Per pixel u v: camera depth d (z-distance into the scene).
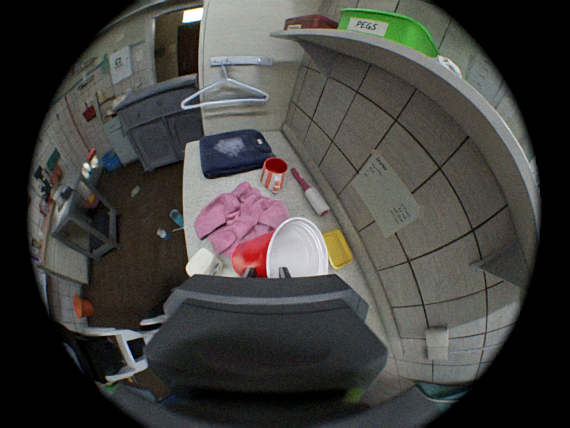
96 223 0.688
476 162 0.097
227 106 0.539
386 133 0.289
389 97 0.233
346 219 0.498
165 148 1.291
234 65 0.377
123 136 1.006
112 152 1.140
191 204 0.454
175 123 1.116
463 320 0.096
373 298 0.416
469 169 0.118
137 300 0.744
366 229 0.441
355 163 0.421
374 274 0.408
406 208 0.292
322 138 0.528
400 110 0.225
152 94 0.680
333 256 0.468
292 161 0.660
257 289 0.067
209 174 0.488
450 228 0.182
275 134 0.751
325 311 0.051
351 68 0.280
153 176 1.401
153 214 1.193
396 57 0.079
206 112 0.518
